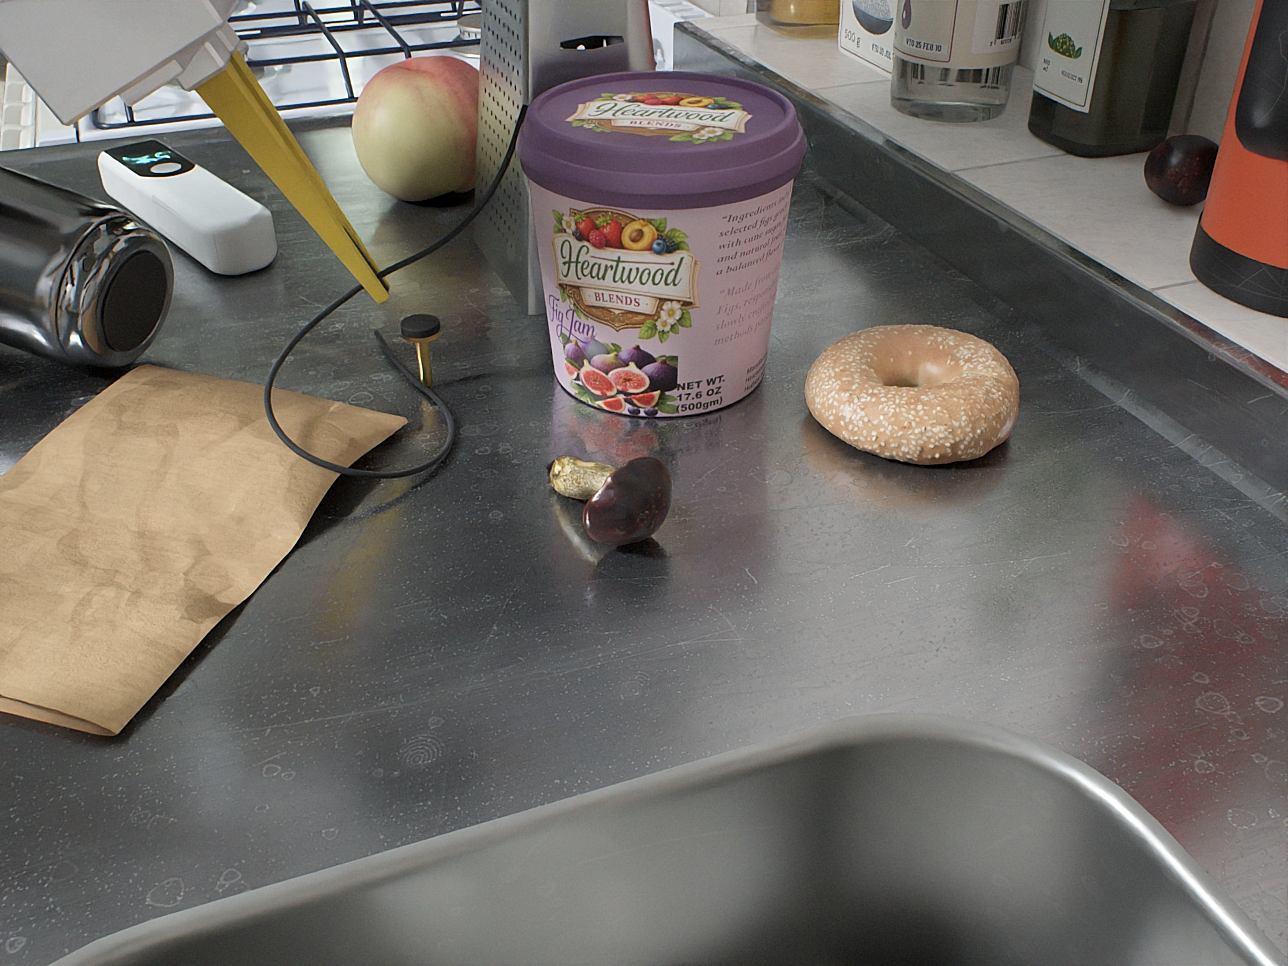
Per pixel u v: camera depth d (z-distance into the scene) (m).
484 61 0.614
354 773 0.359
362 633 0.409
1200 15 0.666
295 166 0.477
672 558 0.443
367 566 0.439
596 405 0.529
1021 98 0.752
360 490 0.478
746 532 0.456
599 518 0.429
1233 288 0.515
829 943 0.414
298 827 0.342
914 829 0.393
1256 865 0.331
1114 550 0.446
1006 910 0.393
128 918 0.318
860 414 0.488
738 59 0.824
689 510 0.467
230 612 0.418
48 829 0.342
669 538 0.453
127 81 0.397
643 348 0.502
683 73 0.538
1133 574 0.435
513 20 0.561
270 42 1.114
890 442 0.484
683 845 0.369
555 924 0.364
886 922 0.412
